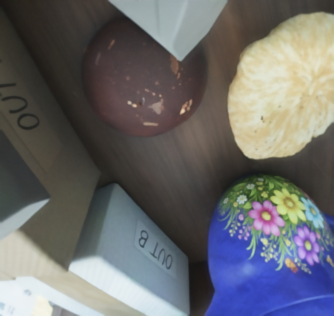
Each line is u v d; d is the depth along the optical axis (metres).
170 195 0.230
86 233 0.180
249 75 0.105
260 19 0.135
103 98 0.140
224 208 0.181
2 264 0.132
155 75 0.129
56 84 0.163
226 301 0.135
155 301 0.203
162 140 0.193
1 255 0.124
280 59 0.097
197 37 0.054
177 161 0.205
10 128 0.119
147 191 0.227
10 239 0.112
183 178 0.217
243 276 0.137
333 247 0.139
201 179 0.217
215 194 0.229
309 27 0.088
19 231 0.111
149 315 0.230
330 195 0.230
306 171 0.210
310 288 0.110
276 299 0.112
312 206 0.157
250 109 0.112
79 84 0.164
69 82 0.163
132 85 0.131
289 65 0.097
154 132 0.160
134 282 0.183
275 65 0.099
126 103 0.138
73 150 0.175
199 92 0.149
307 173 0.212
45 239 0.125
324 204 0.239
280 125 0.117
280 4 0.128
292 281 0.117
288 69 0.099
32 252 0.119
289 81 0.102
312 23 0.088
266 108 0.111
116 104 0.140
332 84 0.100
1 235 0.050
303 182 0.219
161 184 0.222
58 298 0.213
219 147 0.196
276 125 0.116
